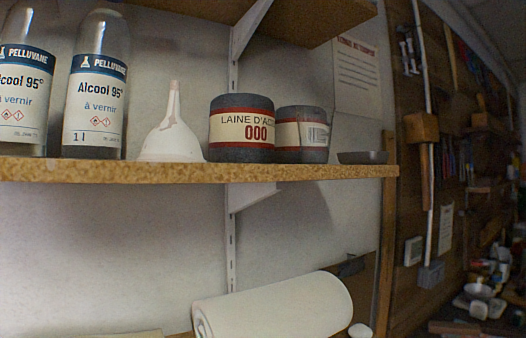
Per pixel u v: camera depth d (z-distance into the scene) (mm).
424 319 868
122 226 380
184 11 424
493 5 1196
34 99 237
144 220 399
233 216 473
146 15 410
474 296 858
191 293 431
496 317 747
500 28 1484
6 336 253
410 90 825
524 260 1130
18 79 219
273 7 421
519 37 1536
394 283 750
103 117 283
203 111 464
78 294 330
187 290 428
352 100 679
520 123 2510
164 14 428
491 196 1412
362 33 731
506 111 1864
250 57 521
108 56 285
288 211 553
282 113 428
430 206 744
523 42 1592
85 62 269
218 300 337
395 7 825
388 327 742
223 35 491
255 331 303
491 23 1450
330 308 370
